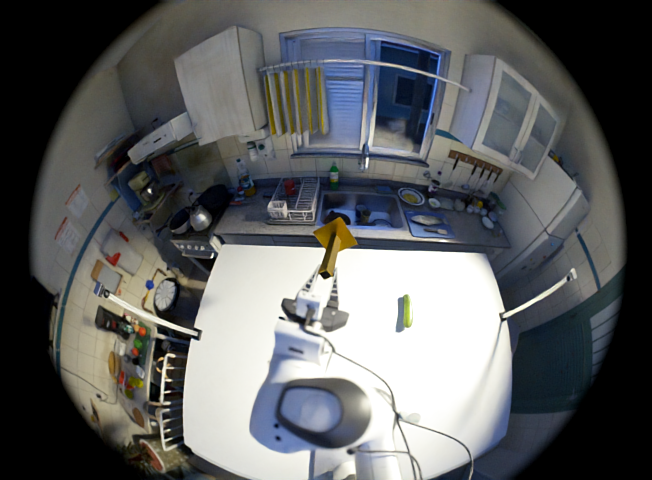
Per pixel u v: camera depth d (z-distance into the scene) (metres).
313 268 0.859
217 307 0.729
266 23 0.315
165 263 1.408
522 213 0.784
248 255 0.913
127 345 0.572
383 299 0.751
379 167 1.161
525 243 0.765
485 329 0.589
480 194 1.161
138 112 0.521
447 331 0.626
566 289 0.422
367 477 0.070
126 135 0.520
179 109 0.682
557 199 0.389
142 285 1.047
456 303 0.702
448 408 0.398
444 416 0.377
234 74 0.433
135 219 0.951
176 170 1.153
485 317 0.628
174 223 1.100
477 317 0.638
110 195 0.601
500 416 0.245
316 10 0.267
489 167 0.909
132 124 0.577
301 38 0.457
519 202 0.805
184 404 0.391
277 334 0.190
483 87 0.350
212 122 0.629
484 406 0.335
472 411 0.345
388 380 0.534
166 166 1.049
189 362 0.540
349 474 0.216
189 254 1.244
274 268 0.862
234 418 0.411
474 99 0.459
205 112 0.570
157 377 0.700
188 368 0.519
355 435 0.089
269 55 0.517
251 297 0.768
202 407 0.410
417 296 0.747
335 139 1.063
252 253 0.920
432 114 0.758
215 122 0.633
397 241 1.061
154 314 1.154
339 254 0.903
